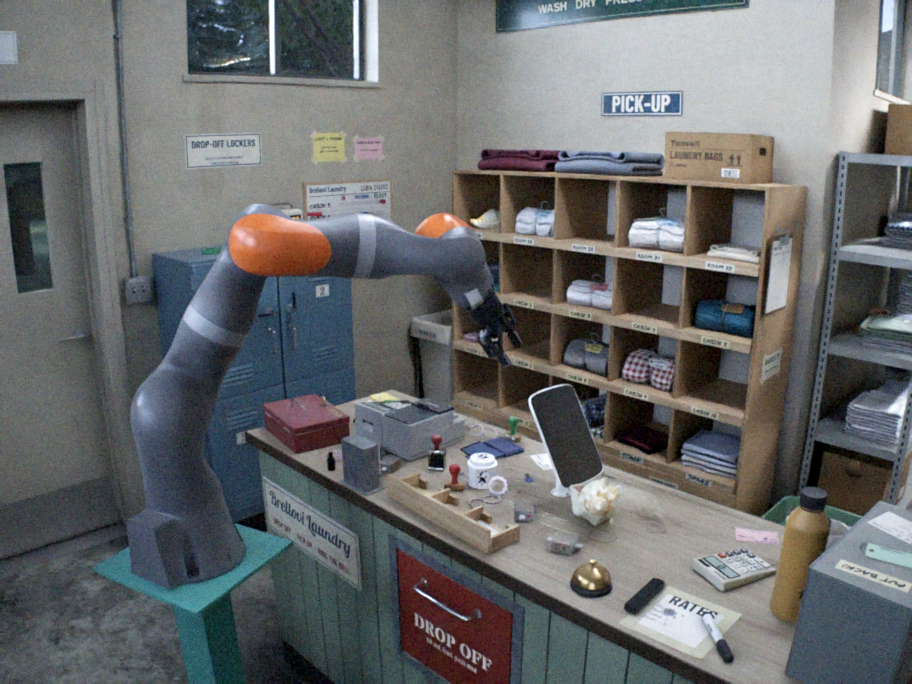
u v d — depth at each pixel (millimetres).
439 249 1448
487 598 1574
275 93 3391
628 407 3469
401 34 3844
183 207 3185
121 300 3061
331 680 2243
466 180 3827
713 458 3027
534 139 3885
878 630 994
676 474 3120
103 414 3241
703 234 2977
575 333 3622
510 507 1764
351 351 3483
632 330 3357
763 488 3168
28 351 2936
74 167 2927
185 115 3095
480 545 1564
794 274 2929
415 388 4456
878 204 3517
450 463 2016
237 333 1412
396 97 3914
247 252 1317
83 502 3234
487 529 1540
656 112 3326
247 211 1372
